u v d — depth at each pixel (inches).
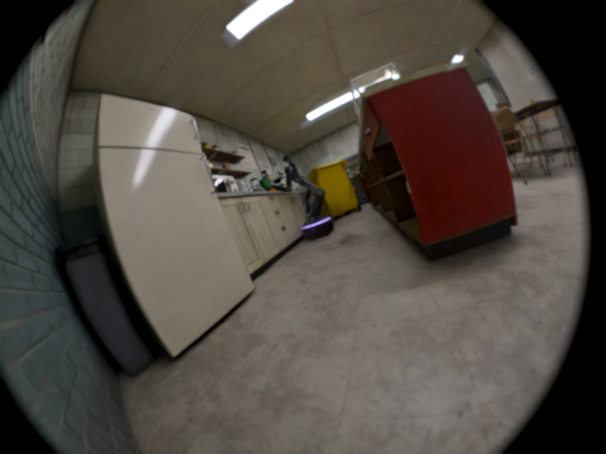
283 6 27.52
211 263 36.25
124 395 13.01
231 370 18.42
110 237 21.52
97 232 32.51
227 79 63.16
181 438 7.75
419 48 45.19
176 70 44.25
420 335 12.28
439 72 11.75
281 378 15.12
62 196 23.04
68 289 16.38
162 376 18.48
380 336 15.40
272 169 151.93
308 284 39.00
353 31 41.96
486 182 13.79
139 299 20.81
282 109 108.76
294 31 41.92
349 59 64.37
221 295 35.81
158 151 29.87
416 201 21.69
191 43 34.36
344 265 41.03
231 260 41.82
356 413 8.17
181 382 16.96
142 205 25.26
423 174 19.89
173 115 34.69
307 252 70.75
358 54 59.71
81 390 4.95
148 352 23.28
